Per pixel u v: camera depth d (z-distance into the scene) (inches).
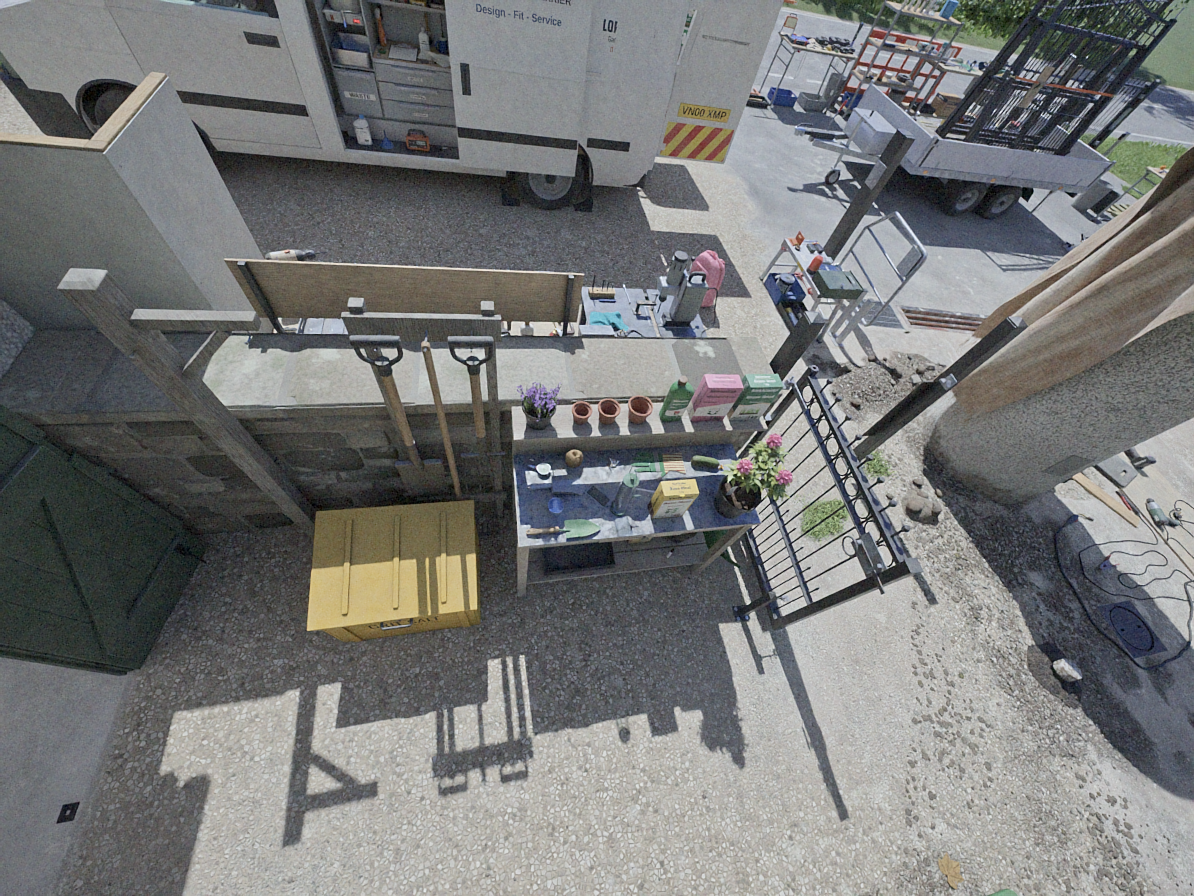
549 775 82.41
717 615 103.99
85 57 123.58
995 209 250.47
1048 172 230.97
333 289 72.96
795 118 289.83
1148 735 106.14
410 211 167.10
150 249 62.20
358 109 153.68
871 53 406.17
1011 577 123.96
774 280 180.00
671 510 75.28
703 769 87.04
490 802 78.91
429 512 82.60
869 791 89.84
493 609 96.33
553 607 98.69
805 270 155.30
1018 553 128.91
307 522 88.44
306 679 84.00
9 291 63.82
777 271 187.75
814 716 95.70
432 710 84.73
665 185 211.56
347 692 83.99
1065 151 245.06
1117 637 119.28
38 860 66.47
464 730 83.90
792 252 161.19
